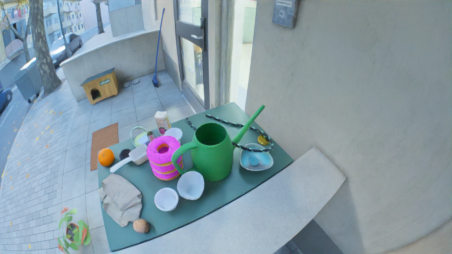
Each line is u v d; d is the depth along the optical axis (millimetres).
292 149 739
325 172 513
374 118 351
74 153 1416
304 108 599
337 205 557
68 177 1168
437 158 156
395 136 295
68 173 1203
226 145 419
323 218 652
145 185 450
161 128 569
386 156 332
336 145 510
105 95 2196
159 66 2937
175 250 323
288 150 767
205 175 458
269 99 769
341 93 435
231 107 759
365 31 284
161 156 412
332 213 591
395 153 300
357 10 272
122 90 2472
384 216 338
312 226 743
